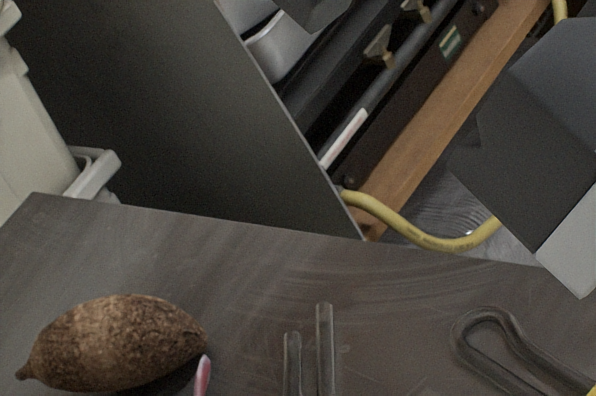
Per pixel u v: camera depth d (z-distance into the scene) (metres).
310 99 1.678
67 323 0.880
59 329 0.882
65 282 1.026
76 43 1.621
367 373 0.826
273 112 1.507
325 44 1.743
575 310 0.791
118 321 0.869
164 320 0.873
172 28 1.488
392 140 1.788
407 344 0.830
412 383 0.805
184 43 1.498
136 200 1.834
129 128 1.705
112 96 1.669
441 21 1.922
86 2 1.541
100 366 0.870
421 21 1.784
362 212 1.722
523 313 0.807
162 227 1.023
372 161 1.765
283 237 0.954
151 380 0.891
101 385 0.881
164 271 0.984
